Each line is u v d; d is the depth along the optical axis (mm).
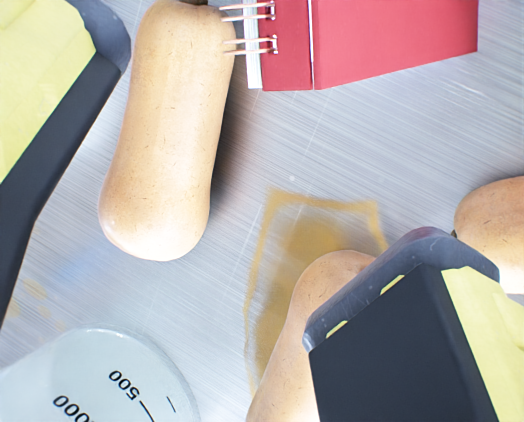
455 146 308
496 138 300
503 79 292
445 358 60
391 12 204
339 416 69
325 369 73
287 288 365
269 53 173
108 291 421
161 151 318
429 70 303
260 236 363
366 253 341
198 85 310
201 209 338
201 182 333
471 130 303
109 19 54
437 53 245
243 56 339
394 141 319
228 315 387
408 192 323
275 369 332
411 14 219
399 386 64
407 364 64
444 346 61
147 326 415
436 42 243
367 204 333
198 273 388
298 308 308
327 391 72
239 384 398
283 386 326
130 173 324
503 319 67
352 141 328
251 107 345
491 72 293
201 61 306
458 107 303
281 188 351
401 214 328
